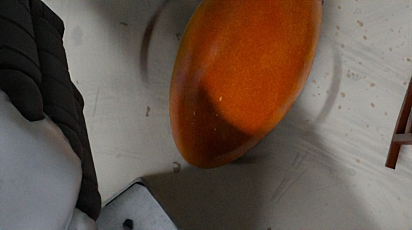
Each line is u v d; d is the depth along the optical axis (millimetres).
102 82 497
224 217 498
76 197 316
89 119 496
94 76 497
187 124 462
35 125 298
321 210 502
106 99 497
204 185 498
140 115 498
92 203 339
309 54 470
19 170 293
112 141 496
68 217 315
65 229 318
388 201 504
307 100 503
